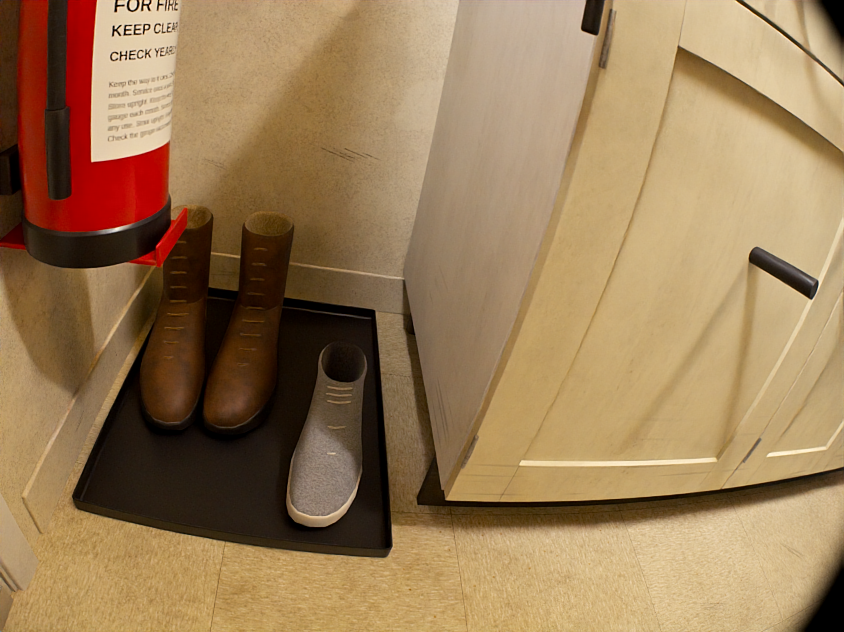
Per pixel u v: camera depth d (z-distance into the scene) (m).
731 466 0.575
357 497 0.683
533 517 0.681
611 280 0.426
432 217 0.848
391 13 0.796
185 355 0.757
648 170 0.369
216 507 0.631
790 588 0.508
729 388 0.500
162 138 0.403
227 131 0.916
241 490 0.663
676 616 0.512
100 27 0.303
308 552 0.598
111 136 0.355
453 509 0.685
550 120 0.409
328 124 0.909
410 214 0.999
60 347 0.594
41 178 0.357
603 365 0.477
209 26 0.809
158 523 0.577
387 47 0.830
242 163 0.950
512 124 0.505
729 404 0.515
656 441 0.543
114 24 0.308
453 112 0.768
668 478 0.575
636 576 0.582
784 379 0.486
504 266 0.498
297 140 0.926
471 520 0.670
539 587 0.574
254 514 0.633
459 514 0.678
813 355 0.465
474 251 0.602
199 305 0.824
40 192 0.364
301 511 0.603
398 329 1.061
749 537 0.626
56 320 0.576
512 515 0.682
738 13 0.275
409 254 1.013
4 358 0.453
